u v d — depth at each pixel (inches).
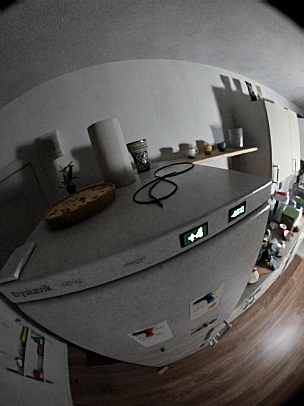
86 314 7.71
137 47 16.23
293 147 29.45
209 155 28.40
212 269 9.44
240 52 13.60
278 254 30.46
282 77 16.48
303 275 37.89
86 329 8.53
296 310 26.53
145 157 22.23
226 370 23.31
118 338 10.38
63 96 21.02
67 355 41.43
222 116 31.90
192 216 7.70
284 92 28.63
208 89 27.84
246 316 41.91
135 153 21.63
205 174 13.92
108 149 15.90
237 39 8.94
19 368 13.13
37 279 6.02
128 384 28.05
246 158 35.80
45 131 22.86
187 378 26.44
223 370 23.94
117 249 6.91
